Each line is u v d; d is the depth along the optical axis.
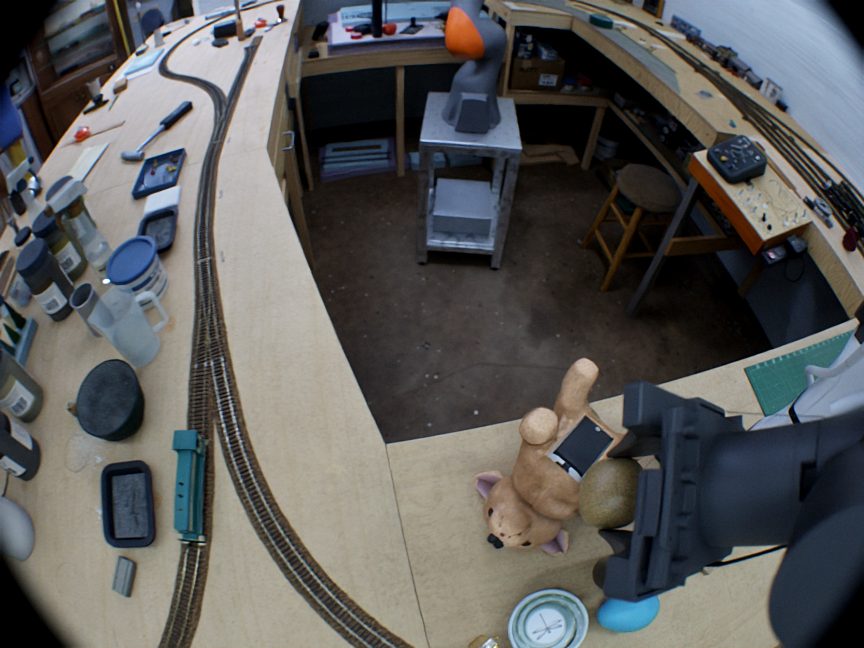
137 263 0.639
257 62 1.319
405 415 1.732
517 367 1.878
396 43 1.910
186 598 0.422
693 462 0.169
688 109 1.311
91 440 0.533
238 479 0.529
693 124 1.311
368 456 0.569
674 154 1.991
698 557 0.158
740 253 2.151
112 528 0.448
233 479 0.529
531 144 2.847
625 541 0.211
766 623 0.405
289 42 1.480
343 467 0.558
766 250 1.042
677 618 0.435
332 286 2.085
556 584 0.476
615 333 2.001
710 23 1.791
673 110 1.394
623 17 1.967
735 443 0.168
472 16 1.348
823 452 0.124
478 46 1.409
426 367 1.860
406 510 0.530
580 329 2.005
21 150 1.833
